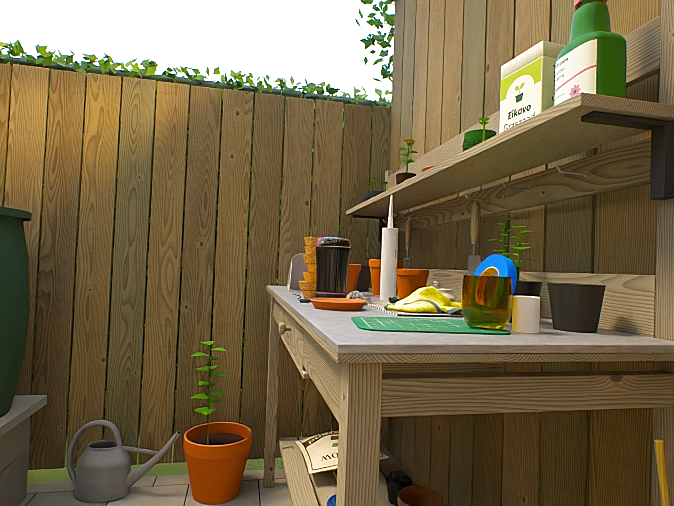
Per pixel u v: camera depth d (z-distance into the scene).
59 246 1.959
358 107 2.259
